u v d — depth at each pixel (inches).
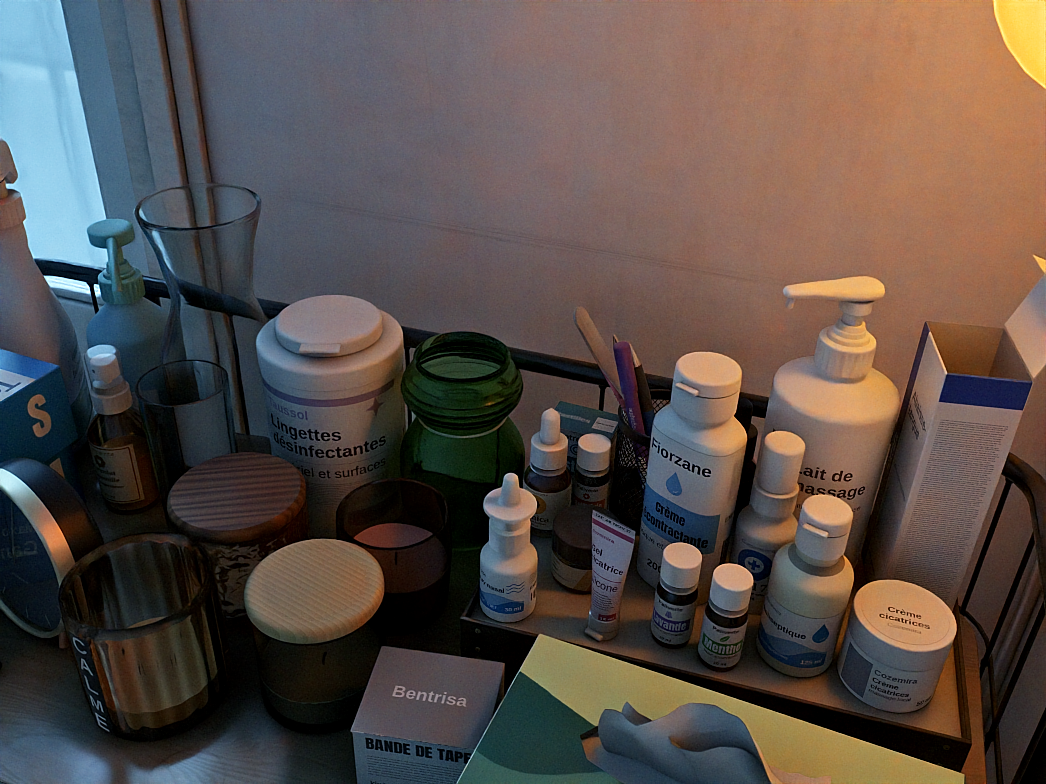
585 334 25.47
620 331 36.73
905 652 21.47
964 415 21.69
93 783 23.09
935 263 31.53
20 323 31.24
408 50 34.10
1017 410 21.43
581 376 29.57
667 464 23.60
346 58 35.06
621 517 27.64
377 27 34.07
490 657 24.60
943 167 30.02
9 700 25.04
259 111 37.38
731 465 22.94
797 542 22.08
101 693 23.15
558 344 37.96
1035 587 35.49
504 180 35.30
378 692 22.51
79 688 25.42
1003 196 29.85
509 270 37.07
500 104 33.92
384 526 28.45
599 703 20.84
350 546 24.89
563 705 20.77
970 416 21.68
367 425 28.62
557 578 25.63
